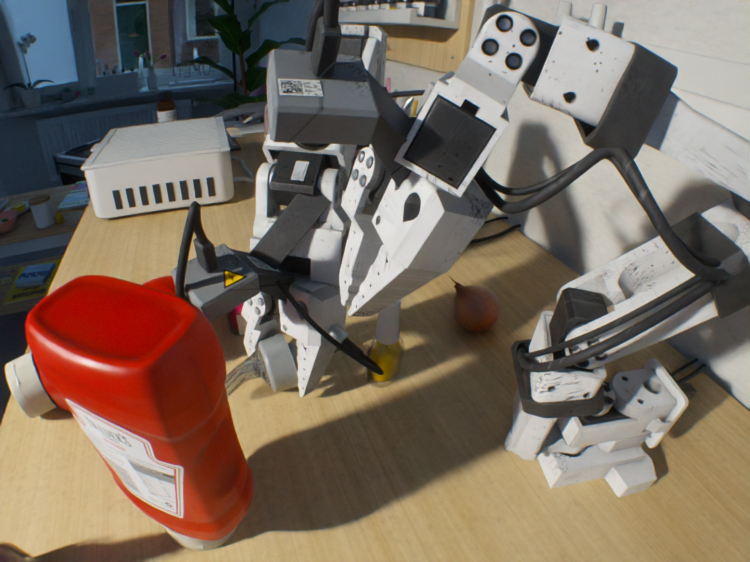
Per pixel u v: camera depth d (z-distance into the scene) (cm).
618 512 23.9
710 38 30.0
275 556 20.9
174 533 19.1
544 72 13.3
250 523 22.5
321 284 26.0
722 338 34.7
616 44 12.2
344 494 24.9
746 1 26.6
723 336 34.5
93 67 227.4
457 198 16.6
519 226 60.8
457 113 14.4
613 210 45.3
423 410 31.2
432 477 26.3
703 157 13.2
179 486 15.1
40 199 108.9
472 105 15.9
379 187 20.1
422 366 35.3
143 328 13.1
